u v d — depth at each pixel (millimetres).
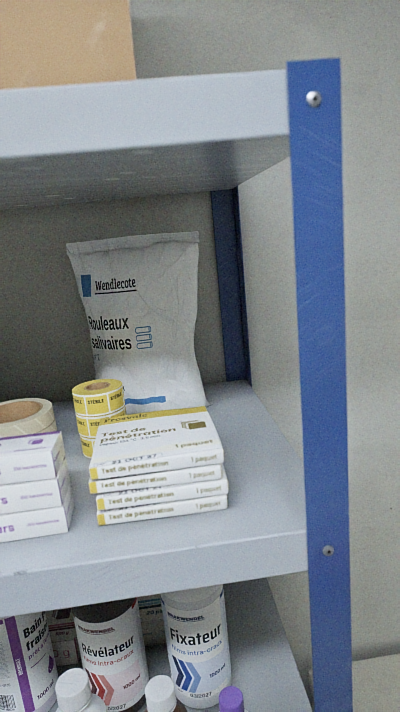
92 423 583
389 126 783
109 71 369
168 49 725
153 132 332
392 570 993
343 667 458
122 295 663
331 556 427
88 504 496
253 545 419
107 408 582
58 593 411
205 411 544
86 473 562
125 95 325
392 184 806
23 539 447
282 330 847
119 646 618
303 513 445
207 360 846
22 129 324
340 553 427
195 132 335
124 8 360
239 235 764
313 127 340
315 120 339
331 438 399
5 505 437
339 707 469
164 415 543
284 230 806
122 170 440
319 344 378
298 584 978
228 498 482
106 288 668
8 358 811
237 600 835
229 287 811
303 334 375
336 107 338
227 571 422
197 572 420
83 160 365
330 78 333
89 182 506
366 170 796
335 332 377
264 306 834
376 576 993
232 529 432
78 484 539
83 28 360
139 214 777
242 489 496
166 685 534
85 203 765
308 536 419
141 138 332
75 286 794
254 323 839
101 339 679
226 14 721
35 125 324
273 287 827
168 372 686
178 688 655
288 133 341
